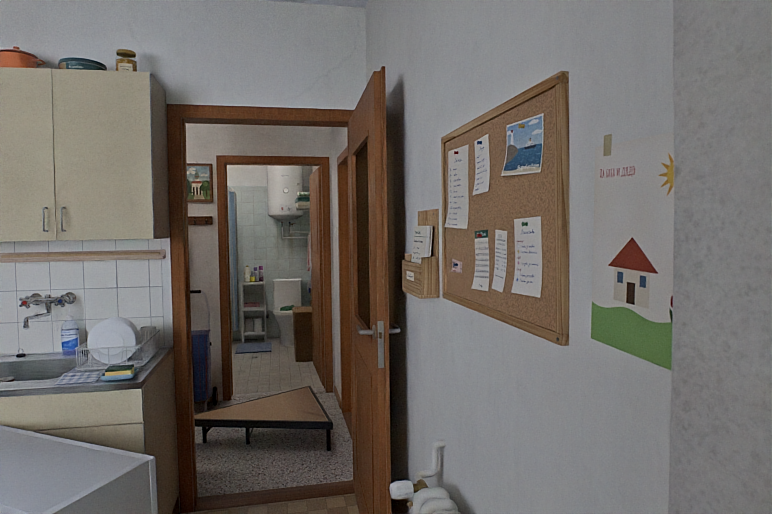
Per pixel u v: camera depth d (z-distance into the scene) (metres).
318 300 4.635
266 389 4.492
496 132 1.081
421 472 1.483
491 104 1.126
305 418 3.250
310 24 2.570
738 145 0.379
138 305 2.439
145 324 2.449
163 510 2.172
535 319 0.934
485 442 1.198
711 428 0.407
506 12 1.041
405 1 1.831
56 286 2.358
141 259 2.383
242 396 4.282
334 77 2.606
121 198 2.118
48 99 2.044
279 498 2.634
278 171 6.156
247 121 2.567
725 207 0.392
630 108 0.683
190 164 4.073
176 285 2.467
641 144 0.663
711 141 0.402
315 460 3.090
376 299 1.803
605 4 0.728
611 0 0.714
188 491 2.512
